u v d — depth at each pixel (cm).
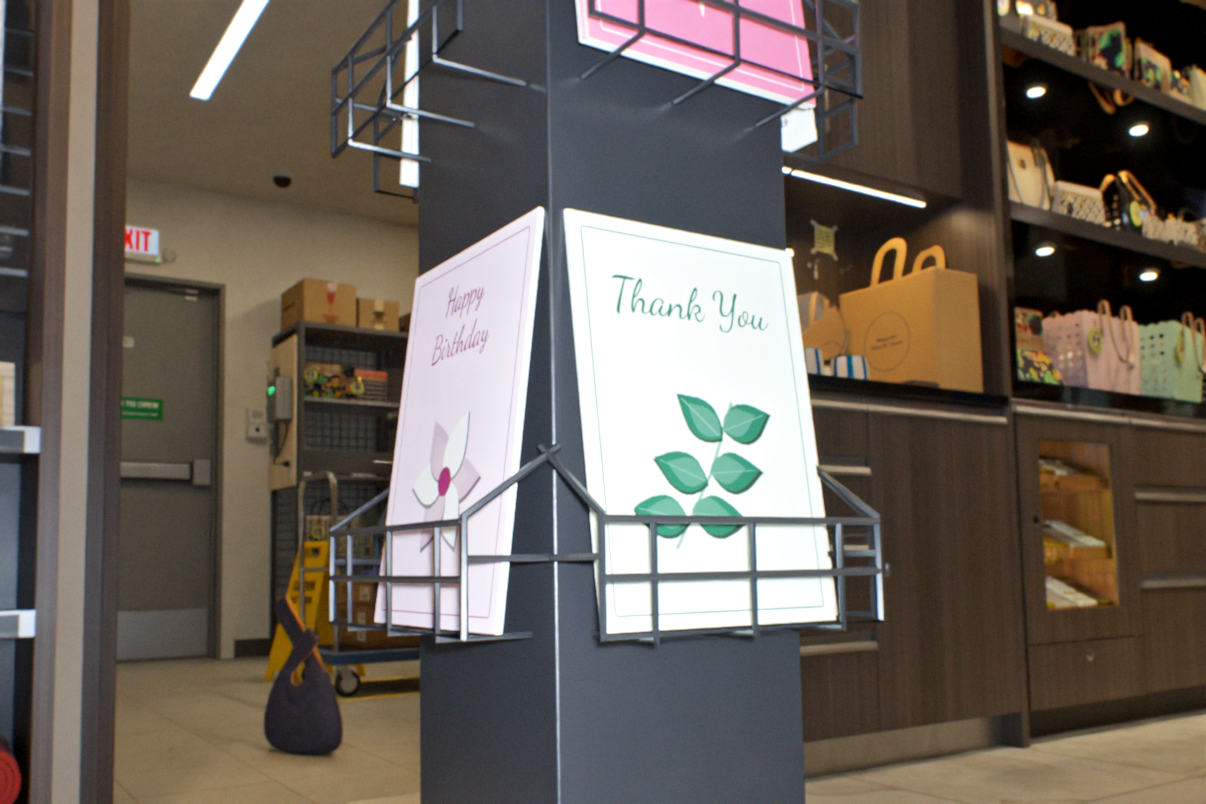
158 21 403.5
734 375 47.2
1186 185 401.0
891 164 269.7
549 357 43.5
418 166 55.8
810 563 47.3
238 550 577.6
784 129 54.6
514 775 44.8
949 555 256.1
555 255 43.9
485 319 46.5
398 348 603.9
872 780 229.8
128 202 561.8
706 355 46.6
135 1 389.1
